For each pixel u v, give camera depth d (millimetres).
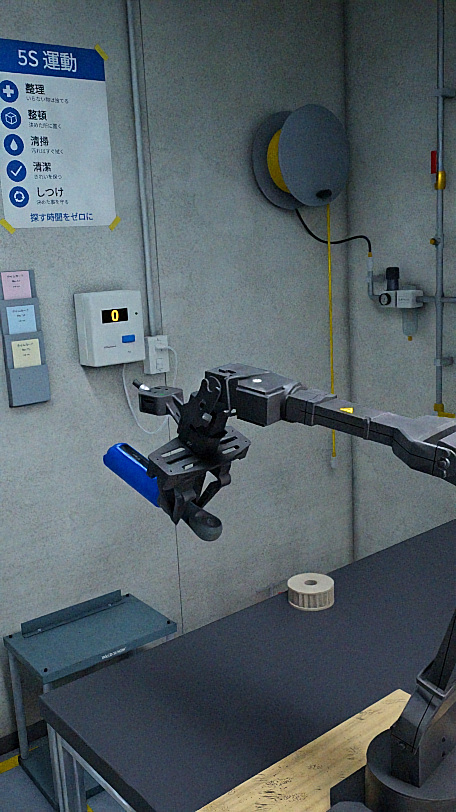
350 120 2932
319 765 942
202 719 1065
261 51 2668
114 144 2379
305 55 2789
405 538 3062
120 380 2505
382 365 3008
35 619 2311
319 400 808
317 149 2650
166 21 2431
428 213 2718
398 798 776
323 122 2650
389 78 2756
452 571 1492
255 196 2737
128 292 2356
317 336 3013
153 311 2521
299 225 2880
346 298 3082
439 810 763
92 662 2157
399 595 1404
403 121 2738
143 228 2464
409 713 765
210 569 2842
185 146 2535
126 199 2430
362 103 2873
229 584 2909
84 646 2212
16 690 2310
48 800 2202
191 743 1015
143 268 2501
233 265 2719
